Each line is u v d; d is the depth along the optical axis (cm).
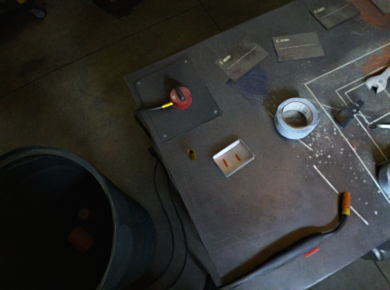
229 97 85.5
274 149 78.5
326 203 72.2
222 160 78.4
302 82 84.9
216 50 91.8
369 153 75.5
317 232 68.1
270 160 77.5
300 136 77.2
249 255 69.7
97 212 154.2
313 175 75.0
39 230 131.0
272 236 70.8
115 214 82.7
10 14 203.7
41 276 121.4
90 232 151.2
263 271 65.6
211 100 84.8
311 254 68.4
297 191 74.0
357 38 88.7
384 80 81.1
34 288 111.7
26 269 115.9
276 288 66.5
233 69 88.4
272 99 83.9
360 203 71.3
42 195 124.2
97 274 151.6
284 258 65.5
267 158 77.8
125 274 103.9
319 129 79.3
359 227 69.3
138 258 114.6
